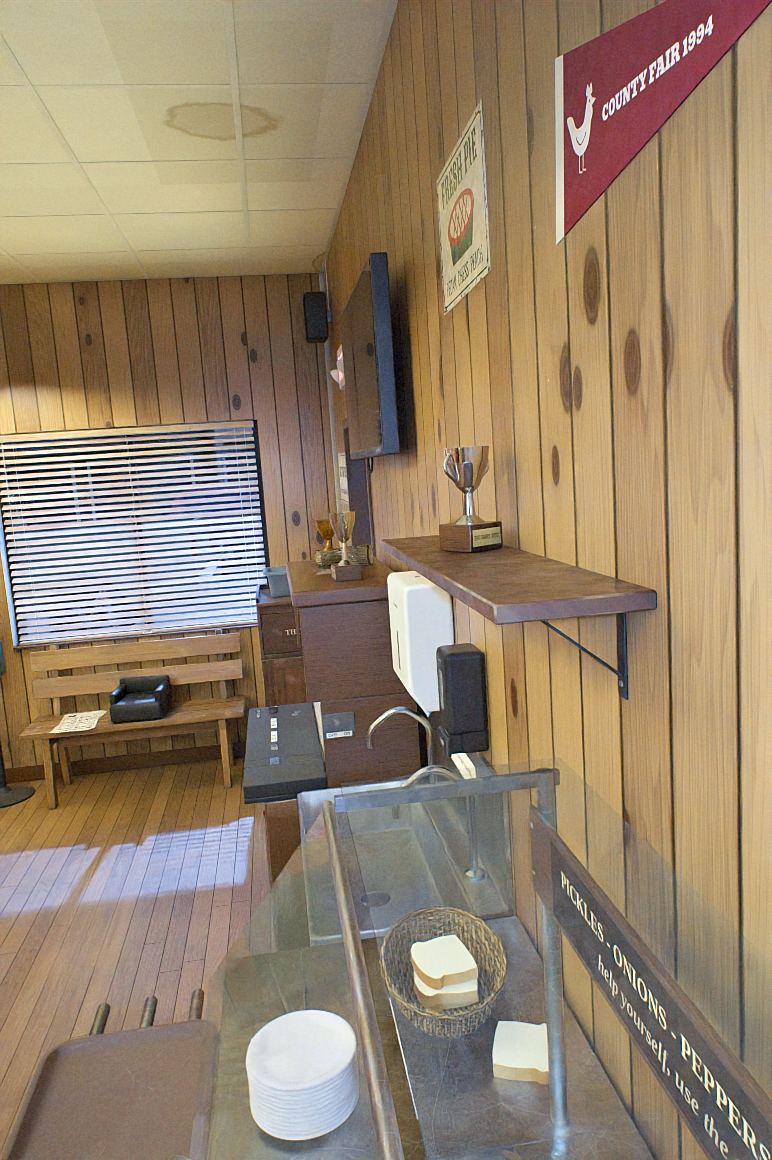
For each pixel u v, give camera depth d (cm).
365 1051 59.4
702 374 82.0
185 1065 138.7
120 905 350.9
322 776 252.9
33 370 478.2
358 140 298.6
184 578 512.6
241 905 344.0
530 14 119.9
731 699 81.9
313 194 354.1
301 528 512.5
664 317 88.5
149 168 312.1
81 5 203.6
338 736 251.1
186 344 488.4
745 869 82.2
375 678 250.9
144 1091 133.5
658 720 98.5
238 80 247.6
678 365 86.5
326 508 513.1
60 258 426.0
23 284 471.4
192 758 520.8
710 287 79.2
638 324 94.7
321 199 361.4
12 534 501.2
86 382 483.2
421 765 284.1
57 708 487.7
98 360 482.5
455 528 148.5
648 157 89.0
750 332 73.4
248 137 289.8
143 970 303.1
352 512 257.4
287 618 459.9
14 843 420.2
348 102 267.5
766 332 71.1
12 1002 289.8
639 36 88.2
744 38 70.7
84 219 366.3
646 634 99.7
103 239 398.0
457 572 122.5
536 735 148.0
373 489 348.3
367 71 247.7
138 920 337.9
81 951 318.4
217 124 277.4
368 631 248.6
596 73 99.4
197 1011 153.2
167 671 496.0
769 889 78.2
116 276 470.9
